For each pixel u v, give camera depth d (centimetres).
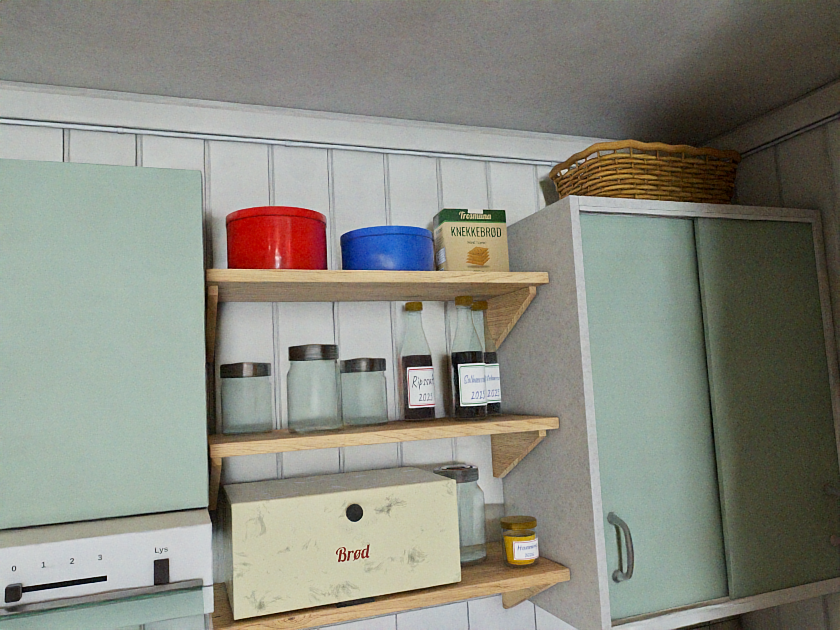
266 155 127.4
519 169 147.1
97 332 82.8
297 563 98.6
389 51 106.2
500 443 132.9
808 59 116.7
